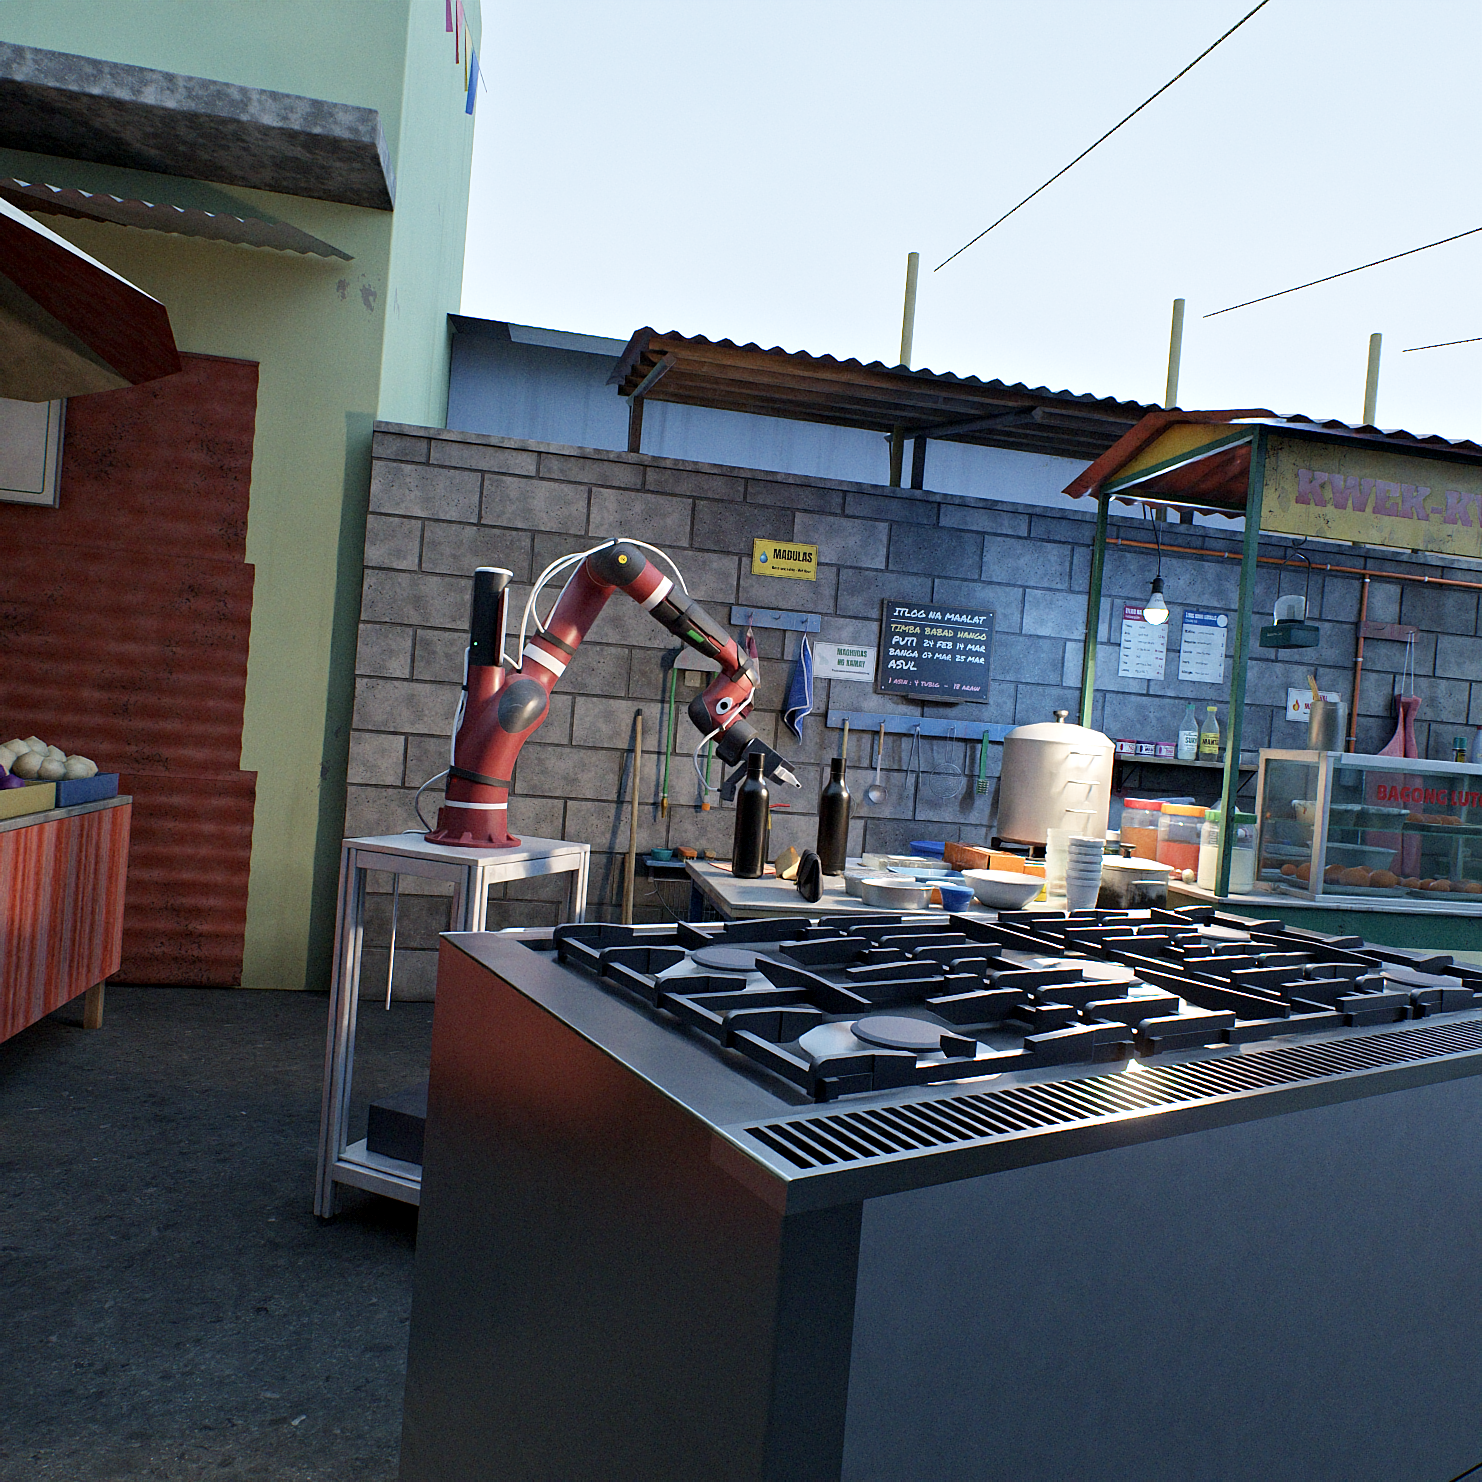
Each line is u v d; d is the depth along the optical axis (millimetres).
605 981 964
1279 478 2169
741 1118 621
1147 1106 703
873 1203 571
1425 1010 1061
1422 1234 877
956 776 4445
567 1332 749
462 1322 932
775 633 4277
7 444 3764
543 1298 788
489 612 2374
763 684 4273
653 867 4200
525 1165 833
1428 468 2235
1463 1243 914
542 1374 781
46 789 2928
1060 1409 657
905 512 4368
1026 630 4483
